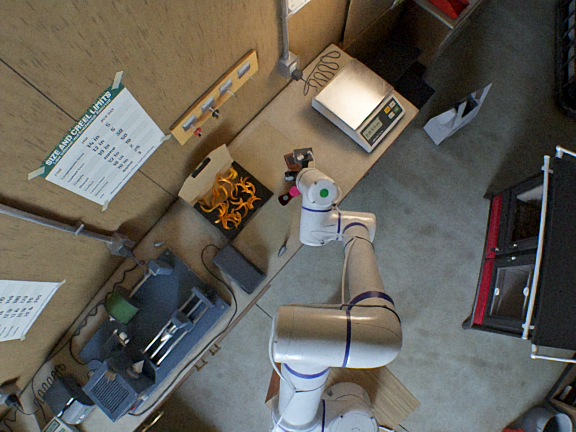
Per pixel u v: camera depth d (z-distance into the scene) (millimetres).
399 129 1604
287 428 1101
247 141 1598
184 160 1374
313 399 952
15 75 531
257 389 2303
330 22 1487
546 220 1656
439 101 2581
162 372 1438
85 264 1259
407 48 2102
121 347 1346
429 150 2526
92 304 1500
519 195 2025
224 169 1568
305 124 1609
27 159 698
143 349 1450
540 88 2609
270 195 1536
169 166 1309
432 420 2258
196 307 1454
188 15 811
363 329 762
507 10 2725
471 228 2445
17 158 668
